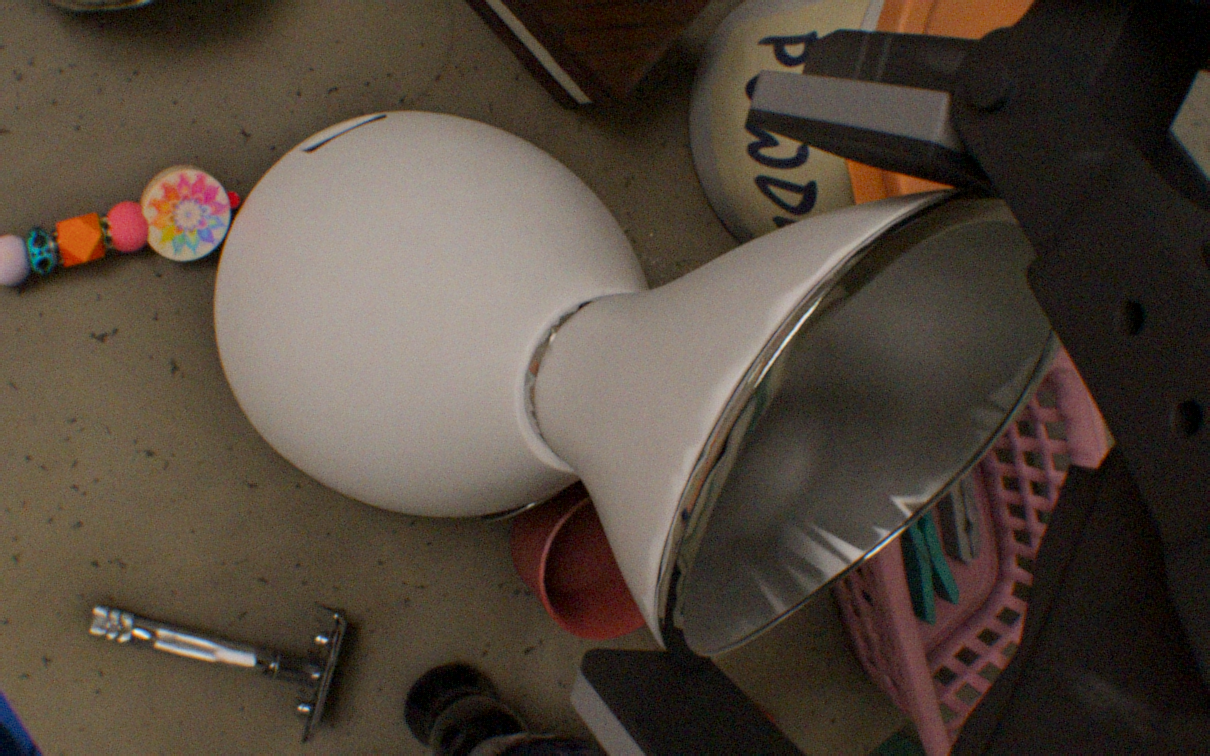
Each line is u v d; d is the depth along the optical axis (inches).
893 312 6.44
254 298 10.62
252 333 10.67
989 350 6.16
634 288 8.47
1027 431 19.58
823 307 4.17
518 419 8.16
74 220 11.18
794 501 7.27
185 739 13.19
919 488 6.74
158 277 12.23
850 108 4.34
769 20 13.58
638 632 16.18
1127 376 2.70
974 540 18.44
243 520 13.18
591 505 15.31
